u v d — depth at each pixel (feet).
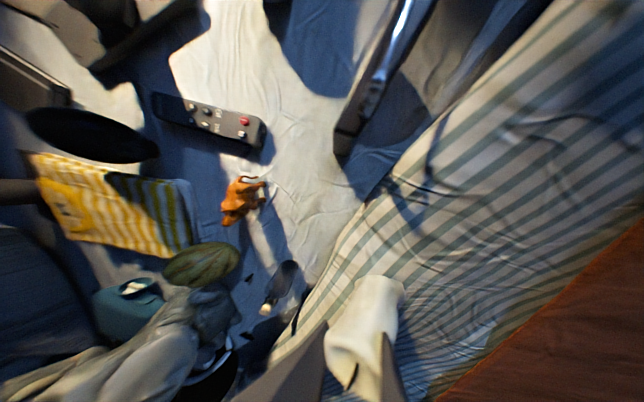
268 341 1.238
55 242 1.035
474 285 0.500
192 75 0.536
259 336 1.222
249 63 0.503
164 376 0.582
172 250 0.729
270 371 0.230
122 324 1.057
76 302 1.232
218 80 0.533
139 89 0.576
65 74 0.587
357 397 1.002
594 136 0.299
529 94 0.257
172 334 0.657
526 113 0.272
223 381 1.134
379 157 0.567
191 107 0.517
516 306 0.537
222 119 0.529
